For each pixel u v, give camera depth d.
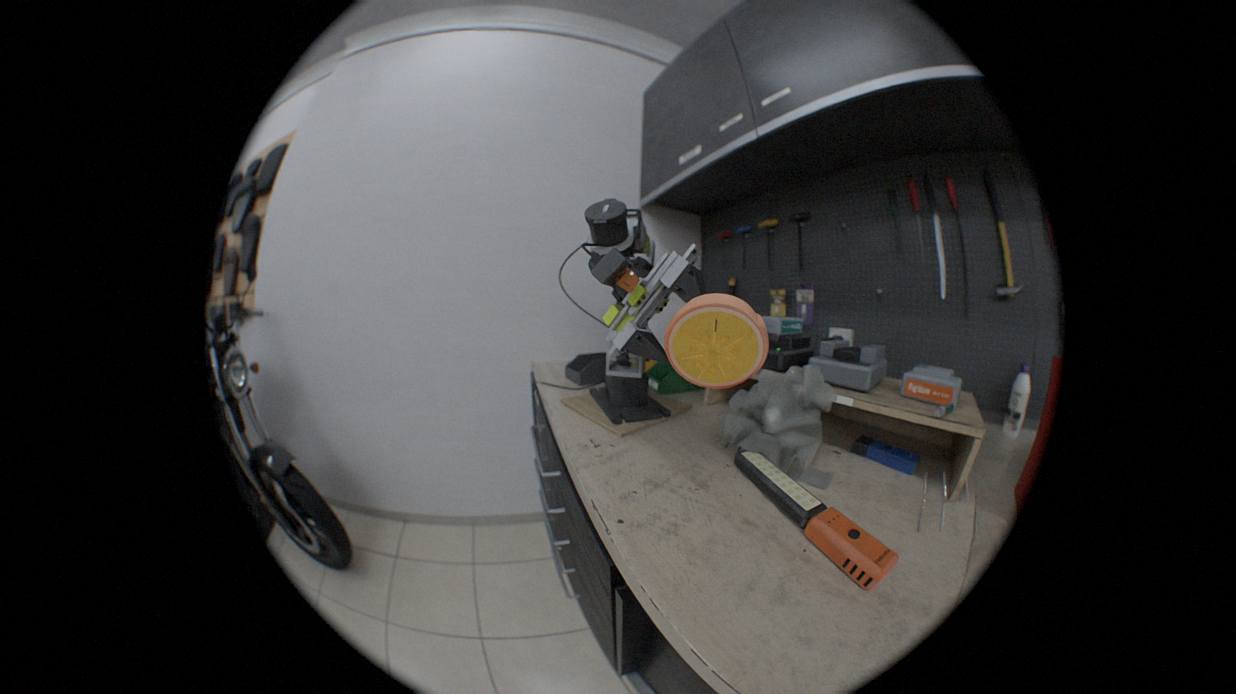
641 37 1.010
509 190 0.924
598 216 0.345
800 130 0.492
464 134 0.789
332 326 0.603
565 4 0.678
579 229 1.073
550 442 0.537
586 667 0.289
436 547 0.671
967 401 0.168
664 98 0.936
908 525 0.120
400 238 0.739
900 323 0.500
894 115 0.263
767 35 0.381
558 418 0.514
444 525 0.833
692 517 0.244
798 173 0.724
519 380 1.012
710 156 0.717
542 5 0.650
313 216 0.470
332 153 0.445
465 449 0.912
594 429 0.477
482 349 0.938
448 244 0.841
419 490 0.796
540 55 0.847
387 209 0.689
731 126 0.617
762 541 0.190
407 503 0.755
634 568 0.171
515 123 0.882
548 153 0.972
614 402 0.555
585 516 0.291
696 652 0.075
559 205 1.024
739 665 0.053
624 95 1.086
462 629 0.306
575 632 0.448
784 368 0.480
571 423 0.496
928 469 0.191
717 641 0.083
